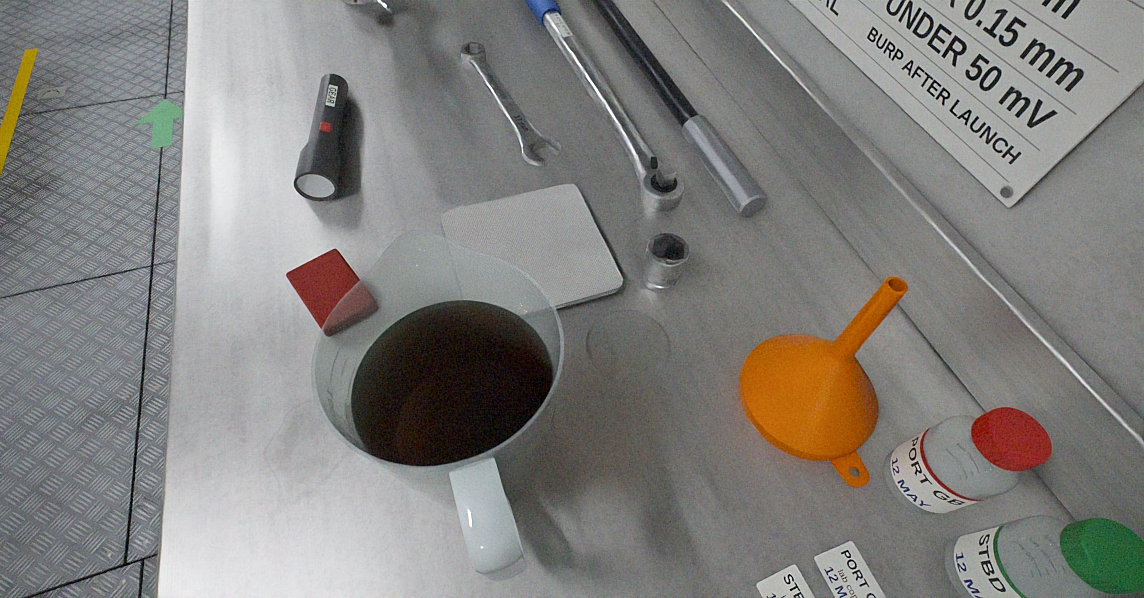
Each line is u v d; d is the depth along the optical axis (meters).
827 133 0.482
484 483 0.227
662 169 0.490
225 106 0.568
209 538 0.339
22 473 1.186
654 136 0.567
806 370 0.364
